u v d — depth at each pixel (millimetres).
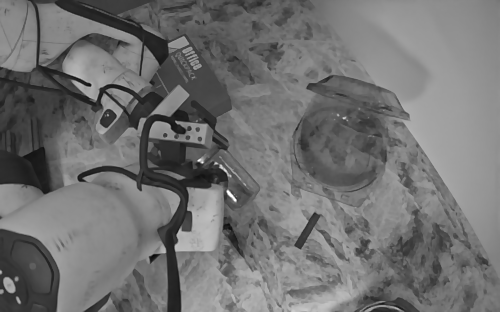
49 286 149
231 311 673
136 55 570
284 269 710
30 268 146
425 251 713
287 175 809
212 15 1069
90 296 173
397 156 822
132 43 553
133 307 678
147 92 523
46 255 152
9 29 344
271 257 723
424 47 673
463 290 665
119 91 492
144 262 723
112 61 514
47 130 890
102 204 204
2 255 146
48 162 843
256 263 718
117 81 494
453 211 751
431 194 774
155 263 722
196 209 279
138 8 1105
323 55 977
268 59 974
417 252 713
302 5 1080
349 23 922
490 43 497
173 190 255
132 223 219
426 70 698
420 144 829
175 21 1063
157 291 694
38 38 386
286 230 749
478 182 660
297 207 772
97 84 497
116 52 578
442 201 764
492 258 678
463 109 632
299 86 927
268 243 737
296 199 781
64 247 161
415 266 699
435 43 635
